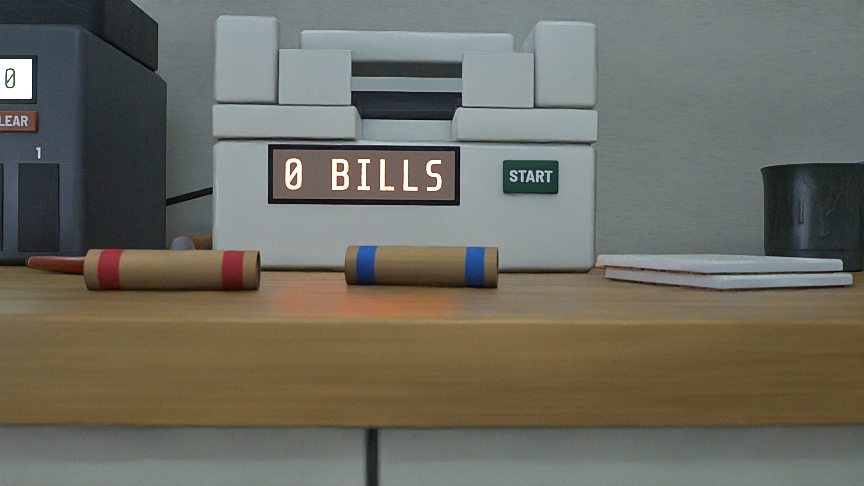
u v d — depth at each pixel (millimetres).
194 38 851
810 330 246
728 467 265
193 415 239
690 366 244
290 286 376
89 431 257
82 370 238
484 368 242
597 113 522
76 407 238
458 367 242
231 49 512
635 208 870
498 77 519
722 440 265
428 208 519
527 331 243
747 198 874
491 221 520
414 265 379
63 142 549
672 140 870
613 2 865
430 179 517
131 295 314
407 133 579
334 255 517
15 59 546
